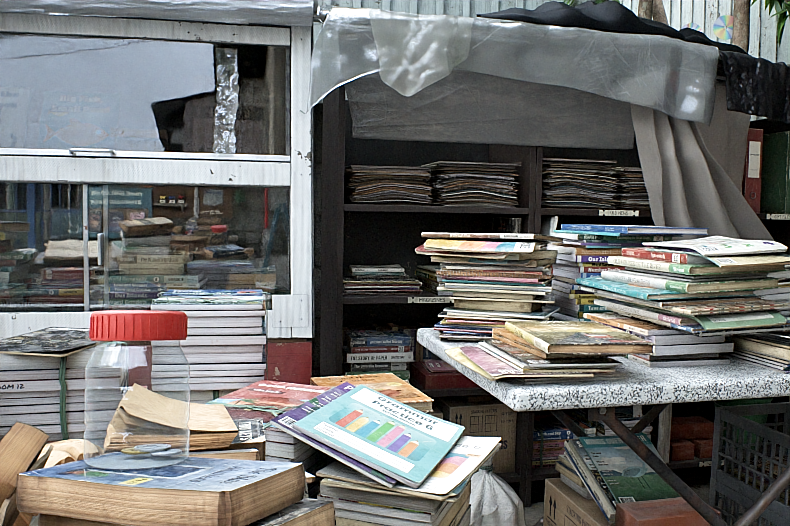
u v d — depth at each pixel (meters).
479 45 2.408
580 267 1.932
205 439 0.796
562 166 2.568
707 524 1.619
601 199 2.614
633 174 2.664
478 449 1.130
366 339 2.474
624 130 2.545
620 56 2.525
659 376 1.465
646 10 3.215
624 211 2.599
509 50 2.432
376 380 1.567
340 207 2.374
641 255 1.713
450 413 2.550
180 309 1.330
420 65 2.369
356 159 2.806
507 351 1.491
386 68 2.339
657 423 2.876
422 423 1.178
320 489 1.033
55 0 1.767
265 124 2.057
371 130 2.354
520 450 2.588
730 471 2.208
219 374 1.345
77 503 0.446
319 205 2.907
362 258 2.840
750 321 1.490
